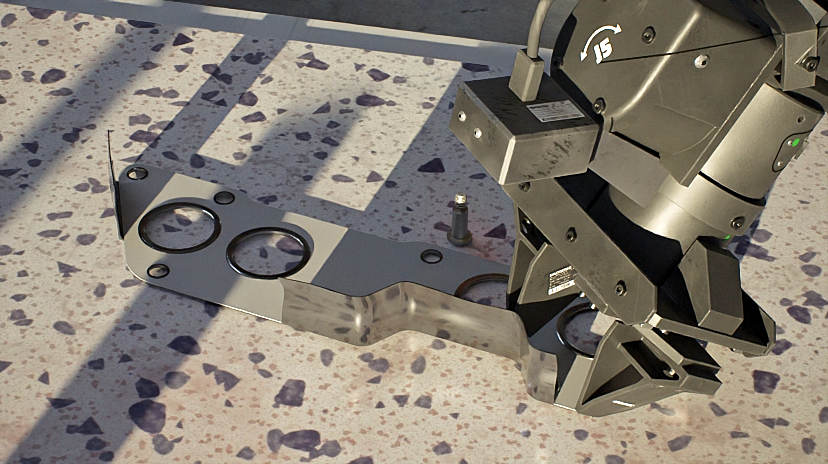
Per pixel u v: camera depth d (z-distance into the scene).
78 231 0.923
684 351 0.769
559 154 0.710
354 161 0.975
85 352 0.852
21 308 0.875
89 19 1.082
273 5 2.514
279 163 0.972
